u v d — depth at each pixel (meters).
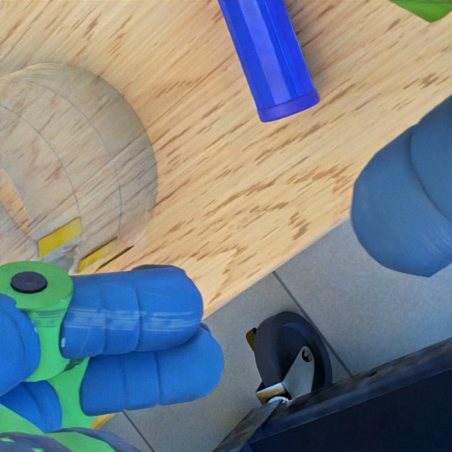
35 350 0.182
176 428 1.553
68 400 0.201
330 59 0.394
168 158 0.438
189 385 0.205
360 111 0.396
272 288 1.407
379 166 0.132
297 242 0.425
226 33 0.409
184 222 0.444
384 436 1.171
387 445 1.173
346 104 0.397
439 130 0.125
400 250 0.131
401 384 1.133
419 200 0.127
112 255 0.438
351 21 0.386
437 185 0.125
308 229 0.421
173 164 0.438
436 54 0.377
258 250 0.434
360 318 1.366
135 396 0.204
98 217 0.462
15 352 0.178
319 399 1.197
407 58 0.382
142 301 0.191
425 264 0.133
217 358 0.208
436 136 0.125
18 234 0.484
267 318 1.357
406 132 0.132
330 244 1.350
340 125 0.401
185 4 0.412
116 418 1.595
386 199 0.130
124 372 0.203
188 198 0.440
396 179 0.129
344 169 0.406
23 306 0.182
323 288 1.375
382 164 0.132
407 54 0.381
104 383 0.202
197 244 0.445
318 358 1.386
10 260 0.491
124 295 0.190
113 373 0.202
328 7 0.388
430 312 1.322
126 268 0.465
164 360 0.204
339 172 0.408
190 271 0.451
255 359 1.318
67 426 0.204
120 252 0.447
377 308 1.351
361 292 1.353
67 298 0.185
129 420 1.586
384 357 1.370
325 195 0.413
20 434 0.120
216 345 0.209
